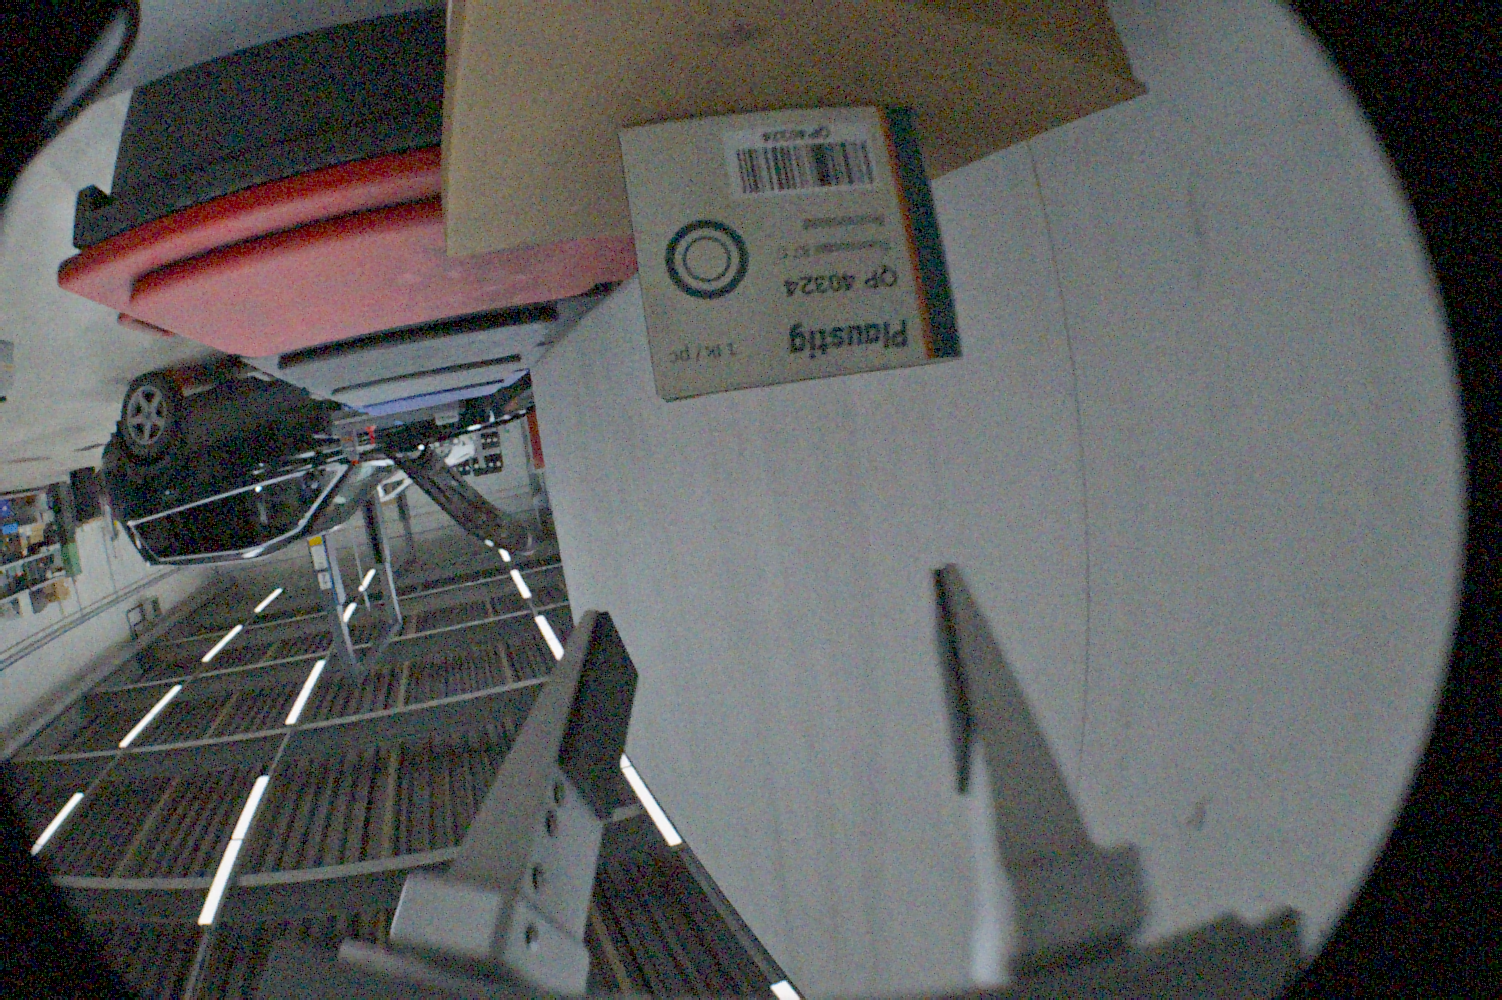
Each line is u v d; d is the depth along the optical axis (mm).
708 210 227
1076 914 54
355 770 8029
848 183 228
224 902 4042
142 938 3813
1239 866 301
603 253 739
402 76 452
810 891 1031
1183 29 248
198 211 390
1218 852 322
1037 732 78
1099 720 439
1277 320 262
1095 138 346
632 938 4672
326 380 1240
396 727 8679
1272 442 282
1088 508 431
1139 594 396
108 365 3375
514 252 656
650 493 1454
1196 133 273
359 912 5038
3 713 6238
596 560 2189
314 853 5892
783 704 1003
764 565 978
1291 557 277
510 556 20827
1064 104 218
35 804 5672
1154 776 386
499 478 24499
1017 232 438
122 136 371
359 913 5023
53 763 6316
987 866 72
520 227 326
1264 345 275
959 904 632
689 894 5280
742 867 1372
